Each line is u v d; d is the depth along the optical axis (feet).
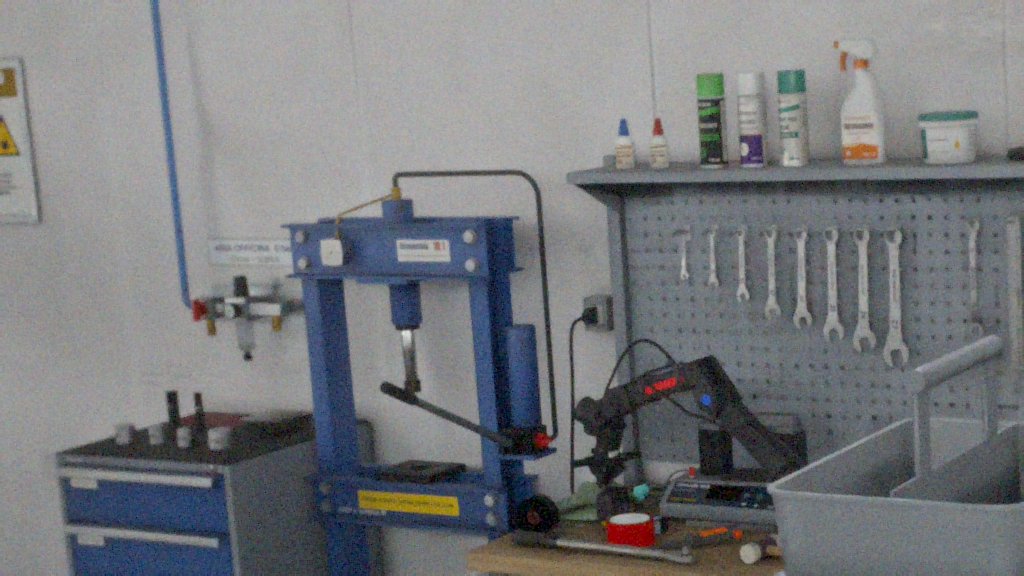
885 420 15.579
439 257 16.175
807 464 15.976
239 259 18.437
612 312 16.582
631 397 15.195
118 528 17.175
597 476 15.597
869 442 7.297
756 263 15.836
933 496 6.724
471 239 15.943
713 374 15.038
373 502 16.994
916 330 15.308
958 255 15.028
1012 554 6.284
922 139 14.341
